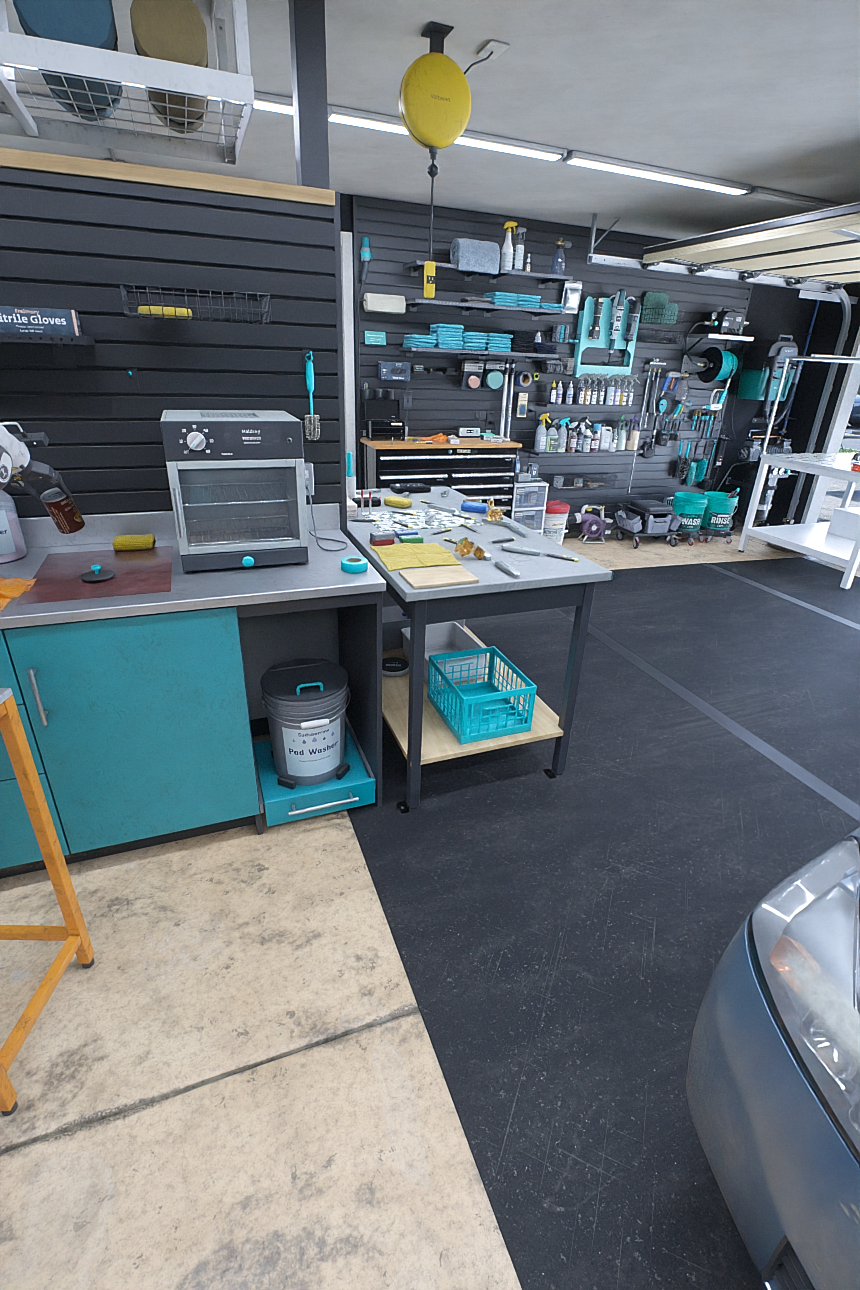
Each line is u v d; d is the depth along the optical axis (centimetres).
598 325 481.5
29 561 184.1
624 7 175.9
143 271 177.8
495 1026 148.6
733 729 276.8
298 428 172.1
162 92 161.0
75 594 160.7
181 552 174.6
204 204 177.5
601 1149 125.6
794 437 609.5
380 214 406.0
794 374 546.5
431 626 287.1
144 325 183.5
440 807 221.1
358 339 430.5
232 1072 137.4
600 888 189.4
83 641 156.0
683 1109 133.1
